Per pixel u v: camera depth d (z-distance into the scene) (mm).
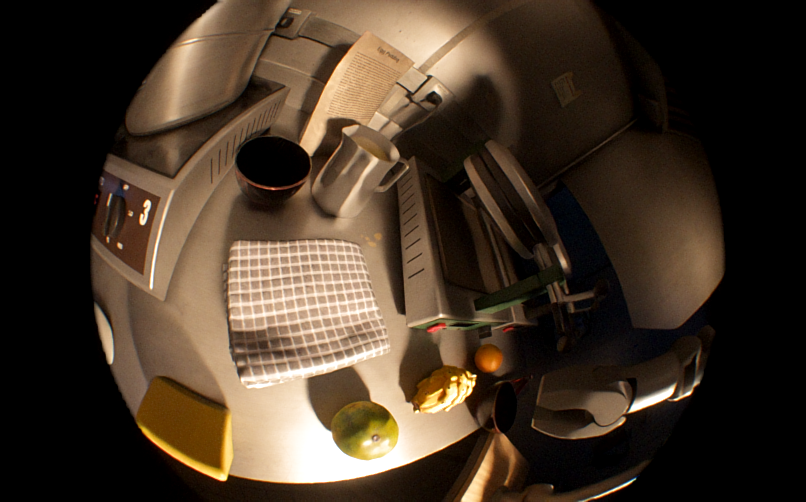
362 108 311
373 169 257
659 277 237
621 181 393
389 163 257
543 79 311
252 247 157
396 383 256
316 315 170
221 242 175
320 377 195
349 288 207
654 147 213
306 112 392
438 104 344
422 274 305
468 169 296
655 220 265
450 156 590
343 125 318
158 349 63
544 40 193
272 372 113
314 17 156
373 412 167
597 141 437
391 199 457
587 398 104
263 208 236
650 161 253
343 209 307
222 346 133
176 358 80
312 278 184
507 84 357
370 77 251
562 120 415
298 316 161
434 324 284
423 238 328
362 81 248
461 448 1131
